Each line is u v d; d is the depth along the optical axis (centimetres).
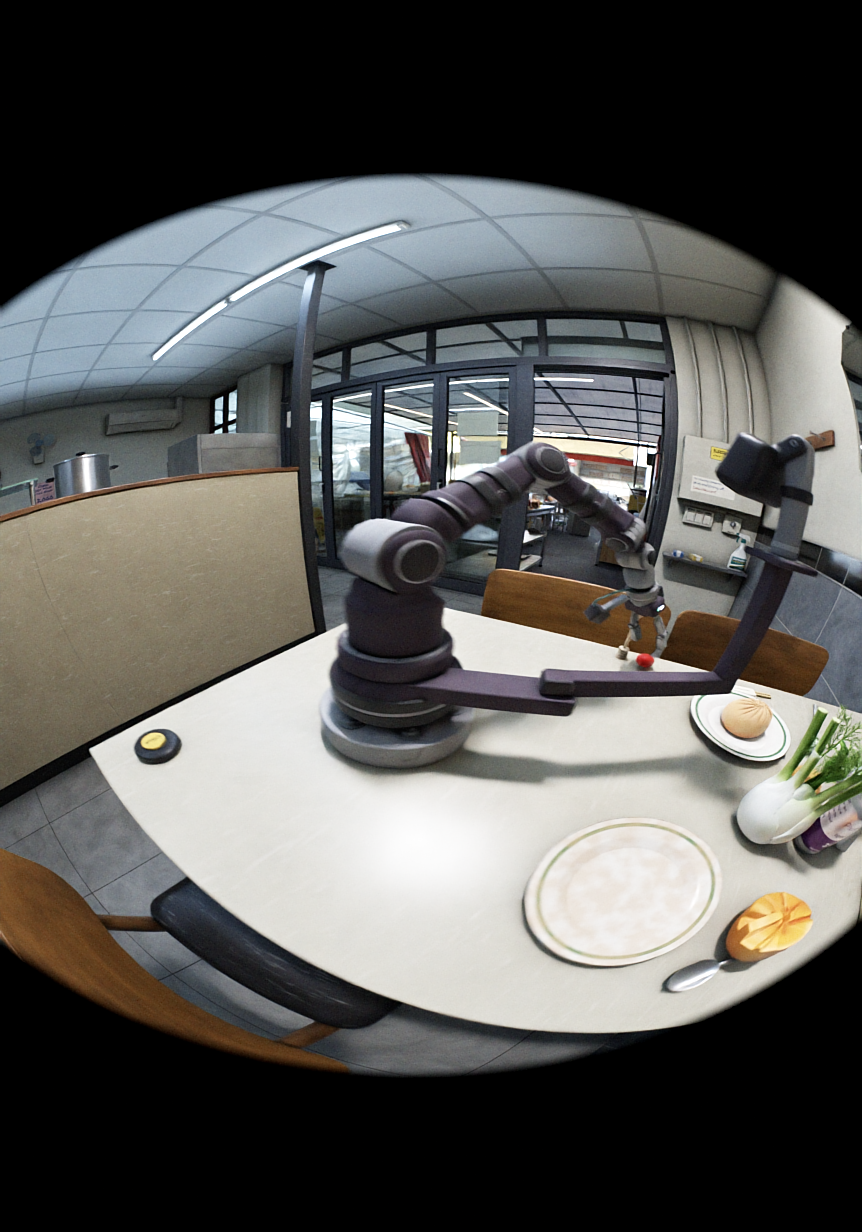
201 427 323.6
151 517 96.0
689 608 182.0
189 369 191.1
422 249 51.9
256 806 27.8
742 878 13.8
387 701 30.6
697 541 160.6
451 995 8.5
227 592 136.3
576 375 269.9
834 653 54.6
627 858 20.7
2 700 60.9
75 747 87.9
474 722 41.5
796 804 15.0
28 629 68.8
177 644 123.2
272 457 132.6
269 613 159.7
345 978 10.2
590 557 425.0
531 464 28.8
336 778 32.5
